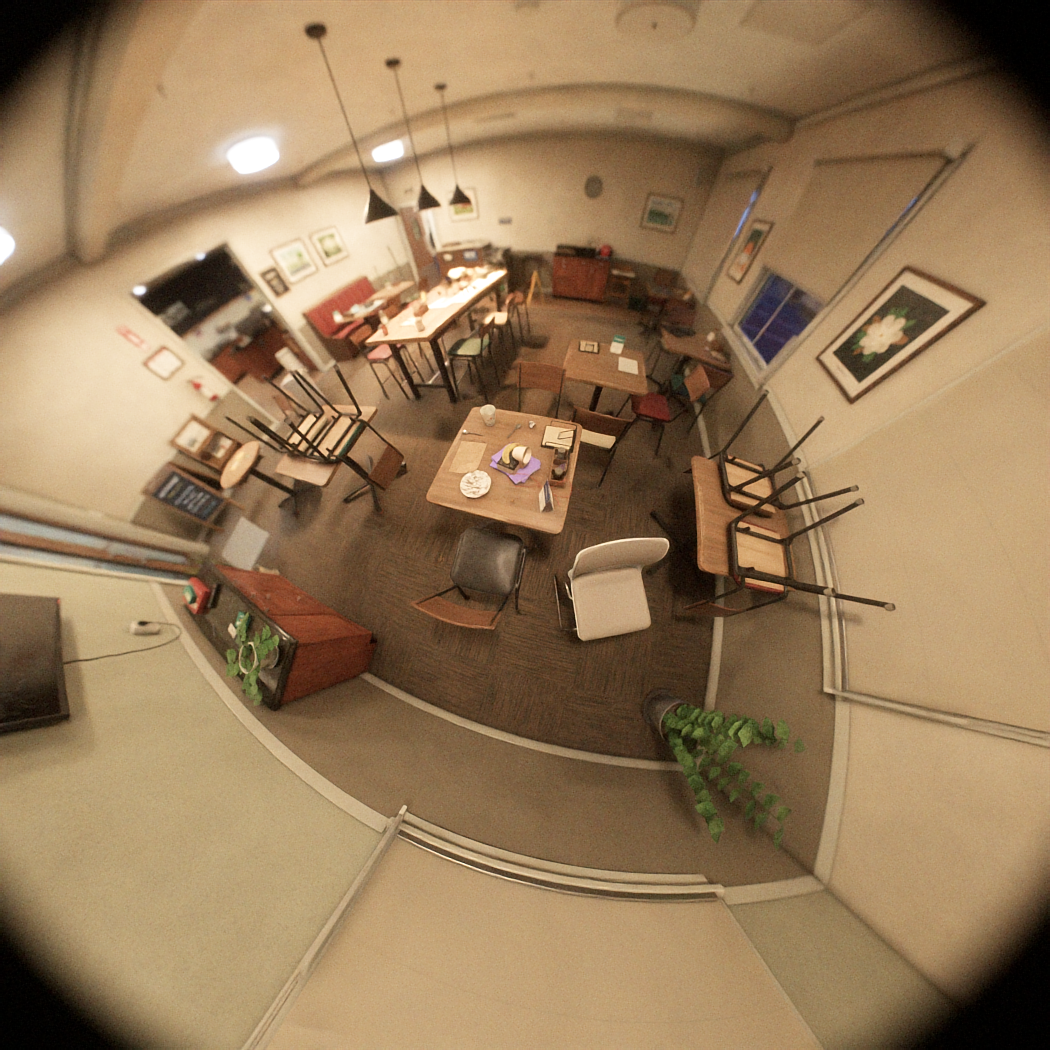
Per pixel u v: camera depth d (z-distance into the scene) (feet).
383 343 5.348
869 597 1.539
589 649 4.686
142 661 1.252
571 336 10.009
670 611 4.883
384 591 5.367
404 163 6.287
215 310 9.202
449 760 2.758
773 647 2.867
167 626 2.000
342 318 8.337
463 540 4.292
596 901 0.904
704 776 2.874
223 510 6.798
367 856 1.003
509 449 3.548
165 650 1.646
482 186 7.508
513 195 7.819
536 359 9.086
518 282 12.891
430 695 4.354
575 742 3.845
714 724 2.239
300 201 4.710
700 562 3.009
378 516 6.254
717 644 4.276
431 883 0.916
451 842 1.397
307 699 2.723
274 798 1.089
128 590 1.859
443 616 2.597
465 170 6.763
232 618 2.636
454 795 2.093
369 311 8.173
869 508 1.725
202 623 2.556
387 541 5.925
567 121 3.853
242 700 1.922
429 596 3.079
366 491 6.640
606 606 3.746
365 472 6.082
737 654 3.620
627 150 4.886
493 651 4.762
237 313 10.810
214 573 2.987
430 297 6.614
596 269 10.030
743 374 4.877
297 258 6.067
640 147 4.628
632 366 4.974
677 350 5.468
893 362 1.302
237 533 6.241
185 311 7.375
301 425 4.490
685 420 7.410
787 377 3.365
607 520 5.925
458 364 9.215
